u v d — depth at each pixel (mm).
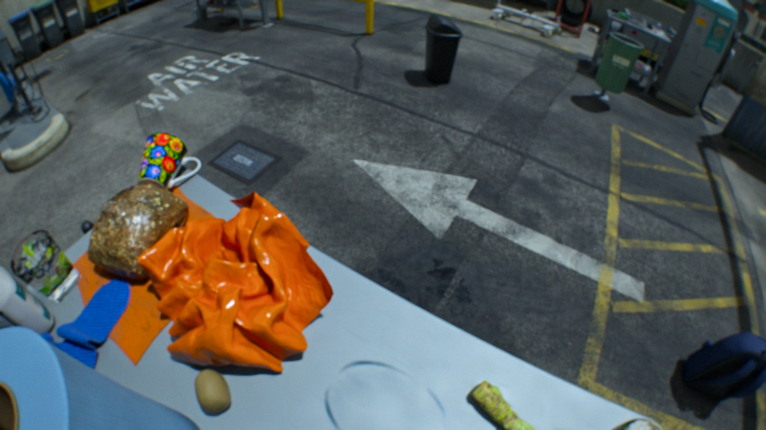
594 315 1394
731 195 2111
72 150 2165
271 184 1937
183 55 3481
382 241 1681
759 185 2271
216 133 2300
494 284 1523
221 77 2980
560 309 1427
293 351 358
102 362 341
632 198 1994
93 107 2668
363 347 398
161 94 2771
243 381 356
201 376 314
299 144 2218
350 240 1677
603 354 1260
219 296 346
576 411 335
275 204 1827
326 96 2691
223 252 436
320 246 1643
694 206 1968
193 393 337
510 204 1899
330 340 402
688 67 2881
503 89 2963
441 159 2159
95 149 2169
